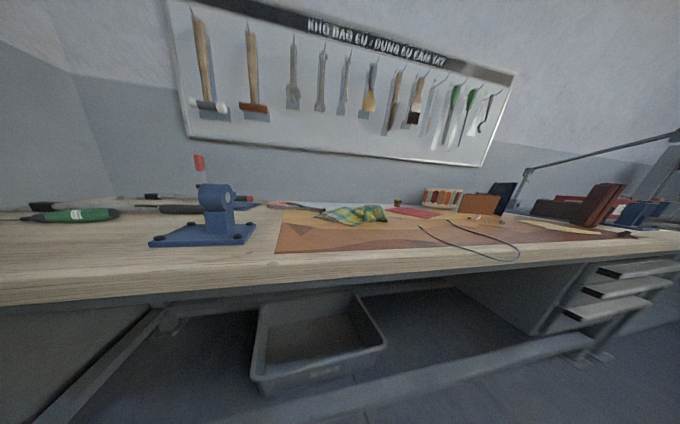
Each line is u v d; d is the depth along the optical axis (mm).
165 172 650
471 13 679
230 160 683
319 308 930
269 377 526
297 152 727
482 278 750
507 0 690
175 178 664
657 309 969
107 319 619
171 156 636
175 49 525
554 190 1184
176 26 508
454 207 810
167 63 544
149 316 718
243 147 676
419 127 788
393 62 668
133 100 558
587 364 780
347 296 960
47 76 461
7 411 402
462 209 739
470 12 677
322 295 914
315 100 657
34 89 438
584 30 807
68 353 512
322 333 857
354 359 641
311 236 320
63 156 495
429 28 666
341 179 814
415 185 919
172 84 565
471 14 680
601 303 579
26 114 425
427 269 277
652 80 1013
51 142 470
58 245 225
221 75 571
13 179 407
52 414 421
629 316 749
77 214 308
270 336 823
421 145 823
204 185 250
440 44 695
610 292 482
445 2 646
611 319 699
